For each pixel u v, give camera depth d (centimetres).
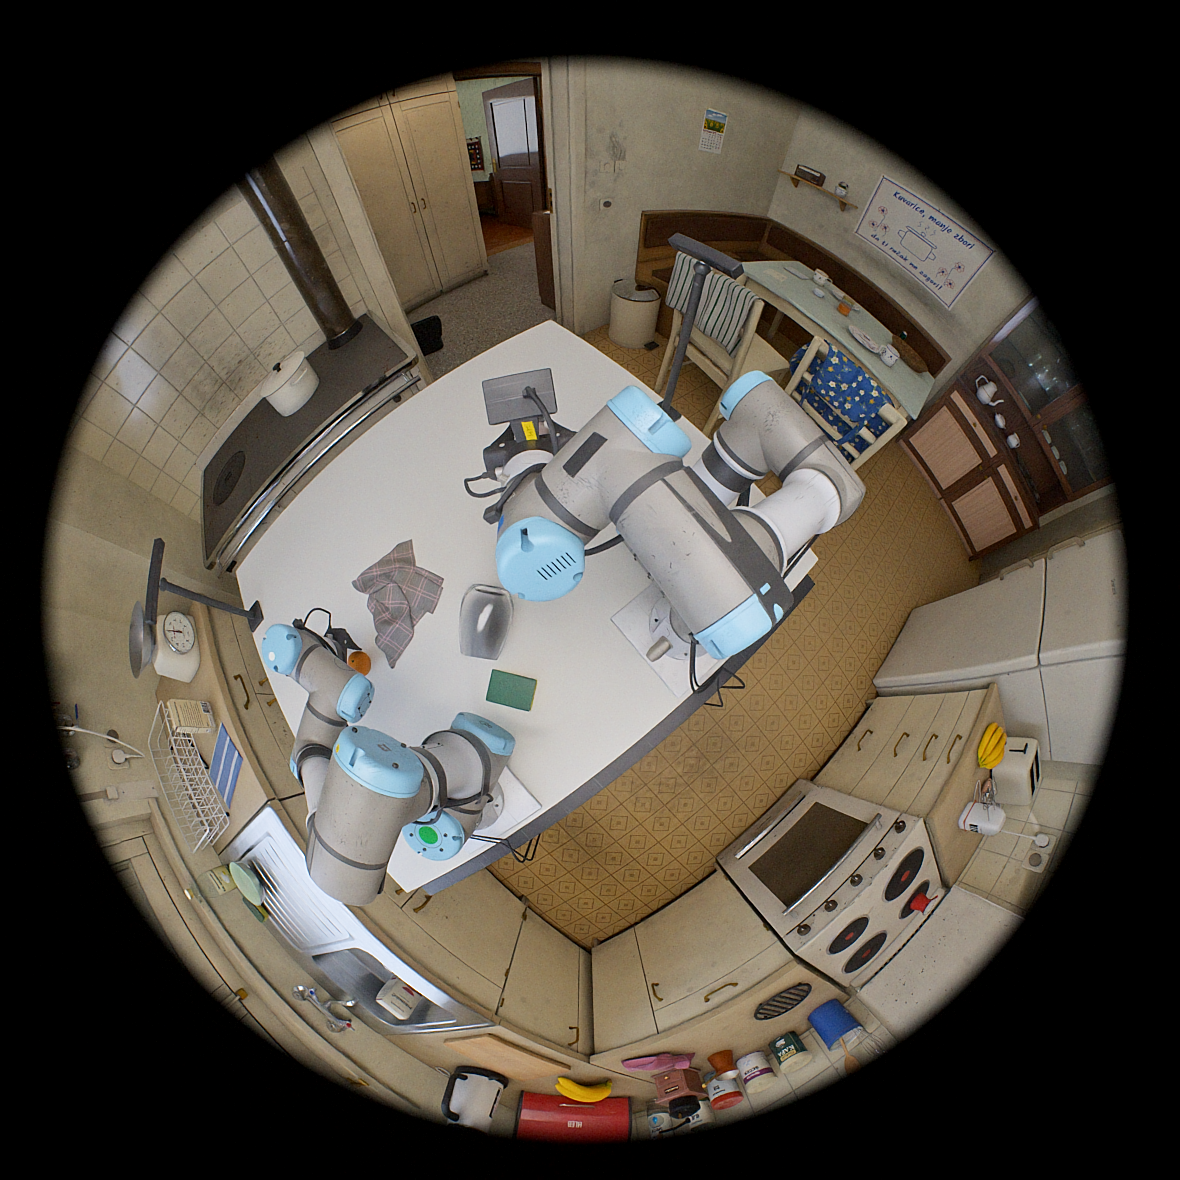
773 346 188.8
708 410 172.7
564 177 71.5
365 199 74.0
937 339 97.3
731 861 112.6
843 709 140.3
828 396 89.3
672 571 21.5
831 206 75.4
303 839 54.9
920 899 41.0
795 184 75.5
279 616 67.6
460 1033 35.5
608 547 28.5
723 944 71.8
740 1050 30.4
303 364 67.4
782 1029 31.9
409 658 66.1
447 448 75.7
